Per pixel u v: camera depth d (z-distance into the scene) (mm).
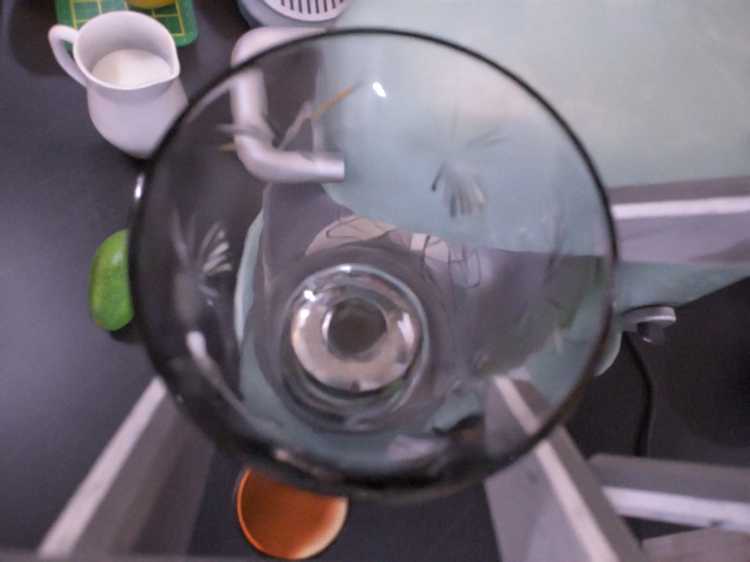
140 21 496
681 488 104
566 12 262
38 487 462
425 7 247
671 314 450
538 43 252
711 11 281
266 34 267
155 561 54
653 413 581
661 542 1496
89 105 516
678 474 105
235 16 649
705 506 102
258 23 627
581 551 76
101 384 496
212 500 484
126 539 71
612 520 81
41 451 471
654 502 105
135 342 513
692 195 123
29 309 505
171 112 521
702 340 628
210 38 633
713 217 121
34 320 503
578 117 243
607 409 580
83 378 495
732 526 109
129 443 88
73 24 602
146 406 98
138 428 92
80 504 74
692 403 601
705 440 590
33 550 448
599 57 257
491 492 118
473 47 244
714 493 102
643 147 249
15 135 554
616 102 250
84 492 77
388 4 246
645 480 107
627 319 459
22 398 481
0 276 509
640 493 106
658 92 257
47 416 480
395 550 499
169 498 87
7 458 465
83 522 72
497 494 114
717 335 634
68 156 557
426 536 507
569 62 252
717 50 273
